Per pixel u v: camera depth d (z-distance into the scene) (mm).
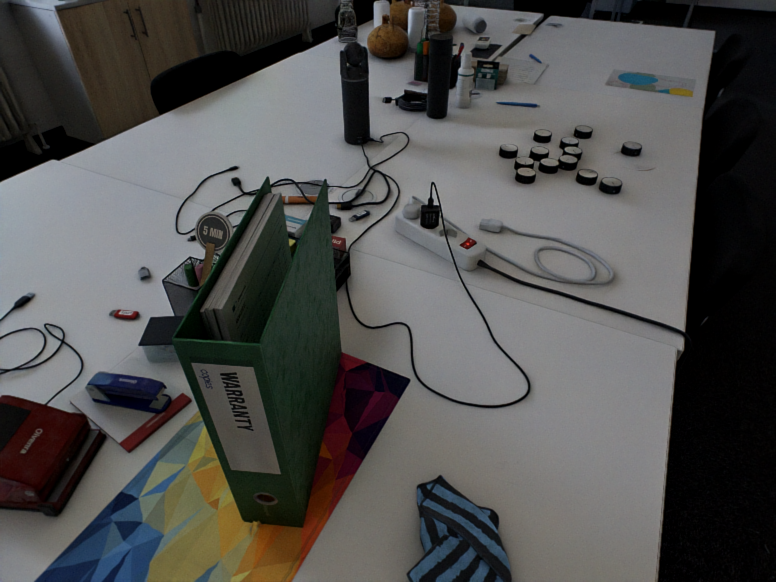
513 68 2052
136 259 1058
